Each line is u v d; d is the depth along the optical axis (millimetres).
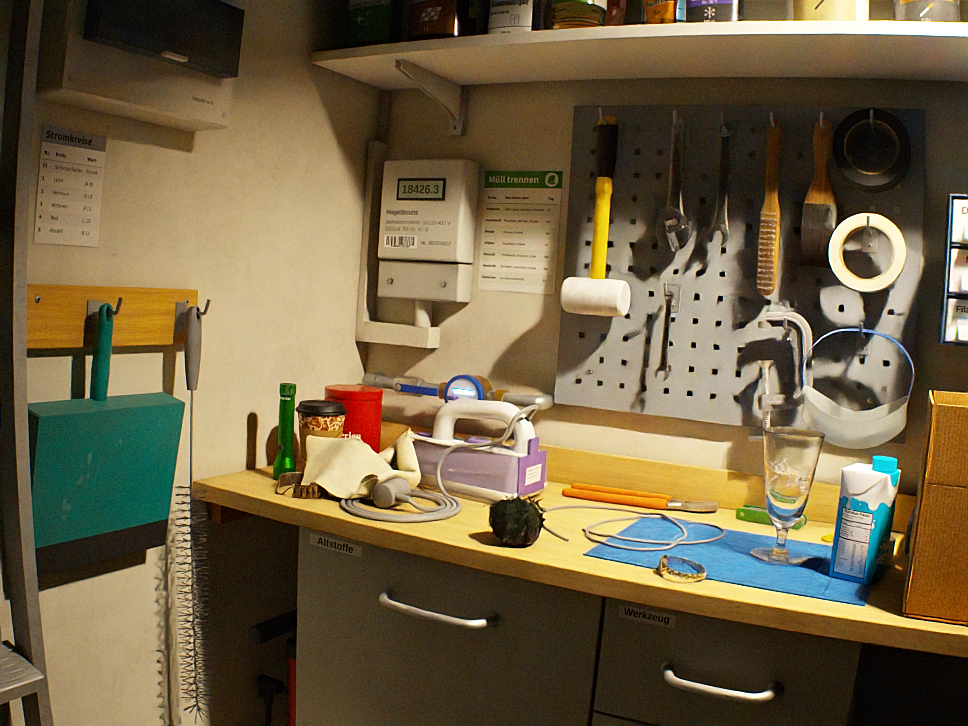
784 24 1084
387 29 1440
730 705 955
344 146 1577
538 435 1531
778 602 917
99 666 1159
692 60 1271
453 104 1556
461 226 1533
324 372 1588
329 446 1350
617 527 1220
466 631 1119
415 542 1120
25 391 918
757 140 1322
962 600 831
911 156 1209
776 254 1282
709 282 1365
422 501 1304
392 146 1662
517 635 1084
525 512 1089
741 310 1342
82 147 1076
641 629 1007
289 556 1537
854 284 1191
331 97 1529
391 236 1596
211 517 1347
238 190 1350
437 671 1141
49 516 1016
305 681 1251
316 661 1239
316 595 1234
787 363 1309
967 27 970
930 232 1217
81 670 1130
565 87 1493
